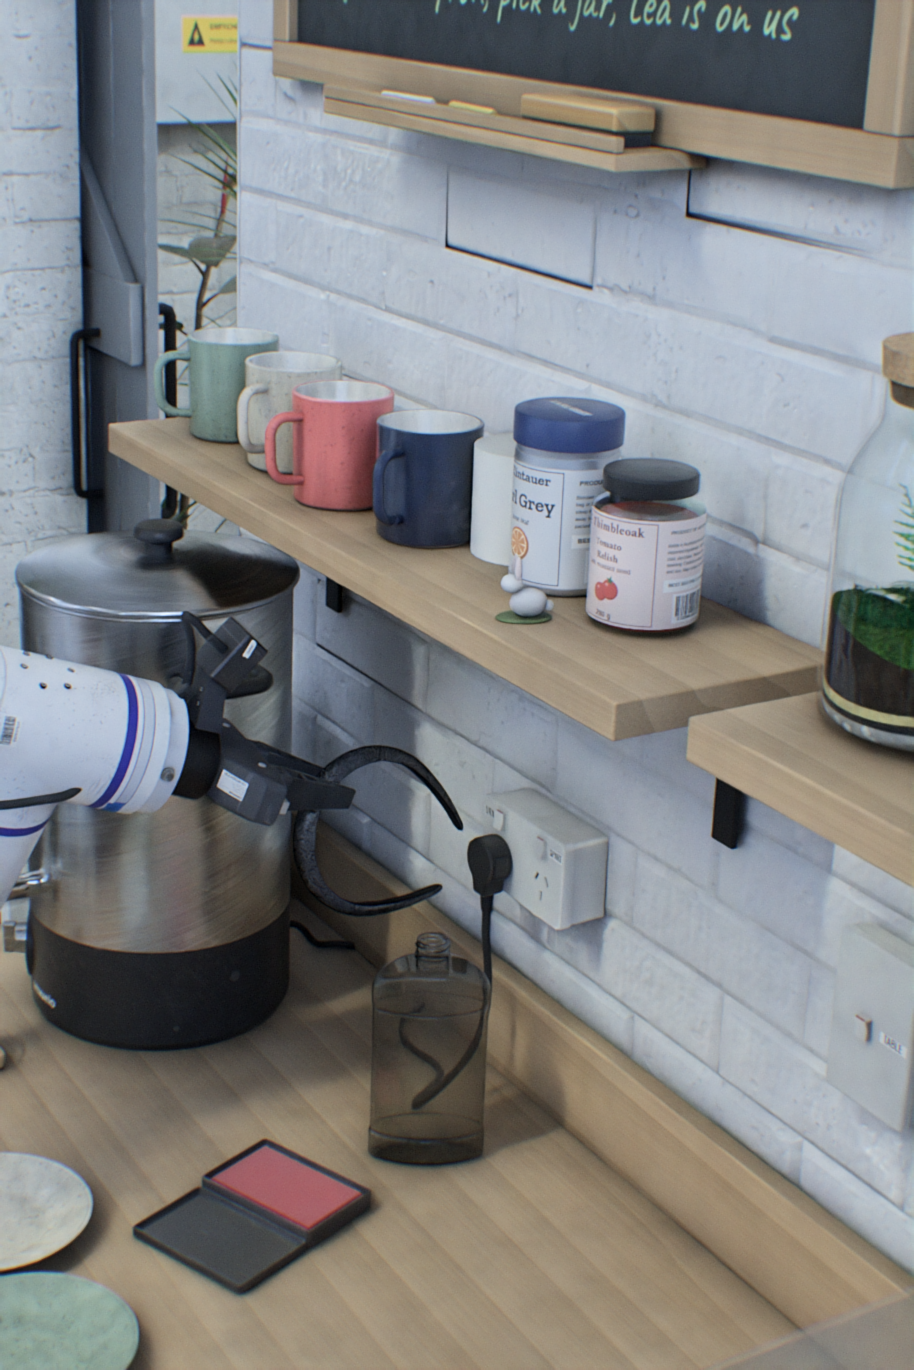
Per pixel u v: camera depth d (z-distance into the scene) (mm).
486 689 1770
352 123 1824
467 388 1725
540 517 1454
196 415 1853
